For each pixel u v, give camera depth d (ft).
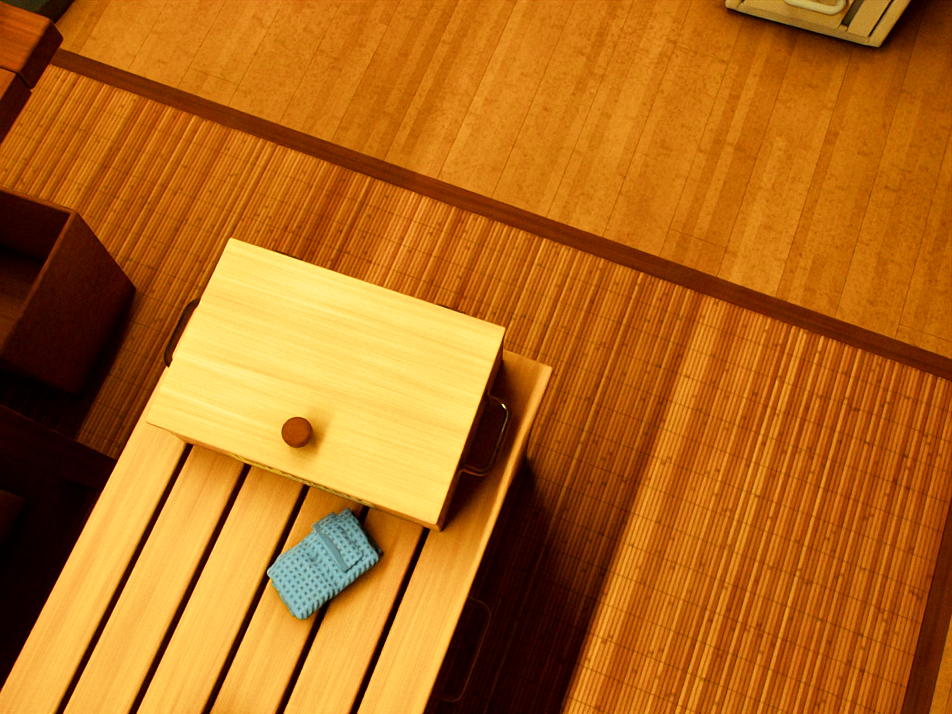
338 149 4.985
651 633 4.226
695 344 4.643
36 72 2.435
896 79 5.091
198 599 2.922
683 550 4.337
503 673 4.179
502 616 4.254
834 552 4.329
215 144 5.005
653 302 4.709
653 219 4.848
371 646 2.875
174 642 2.883
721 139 4.987
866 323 4.667
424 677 2.847
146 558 2.961
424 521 2.661
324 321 2.837
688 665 4.185
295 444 2.636
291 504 3.010
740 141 4.983
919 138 4.980
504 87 5.094
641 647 4.208
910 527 4.364
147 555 2.964
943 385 4.567
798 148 4.968
